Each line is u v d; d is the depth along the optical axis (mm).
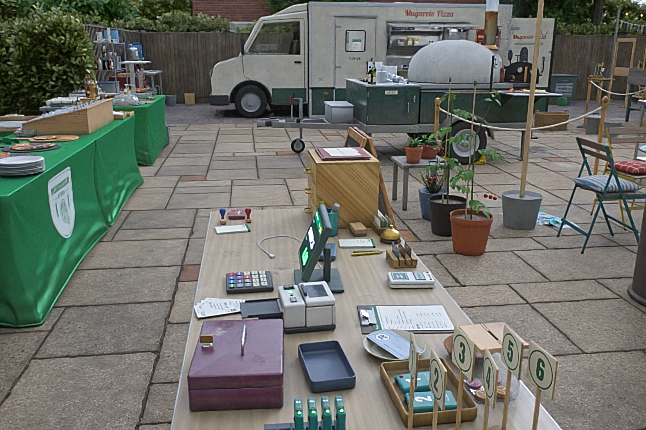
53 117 4841
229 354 1239
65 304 3437
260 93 12221
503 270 3994
